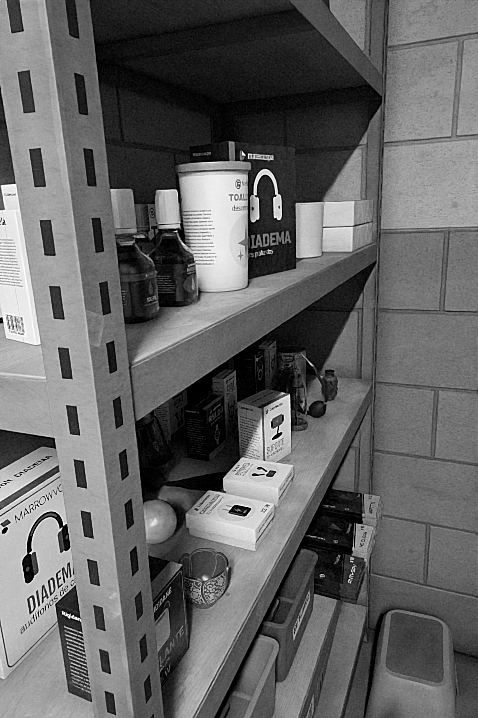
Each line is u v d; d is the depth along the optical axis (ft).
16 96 0.964
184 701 1.724
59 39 0.928
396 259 4.402
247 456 3.225
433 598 5.114
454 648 5.172
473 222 4.112
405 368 4.616
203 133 4.345
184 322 1.628
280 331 4.972
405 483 4.903
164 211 1.820
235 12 2.407
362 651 5.216
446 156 4.062
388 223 4.349
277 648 2.855
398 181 4.236
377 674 4.271
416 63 3.975
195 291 1.920
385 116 4.148
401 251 4.370
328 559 3.985
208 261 2.128
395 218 4.319
